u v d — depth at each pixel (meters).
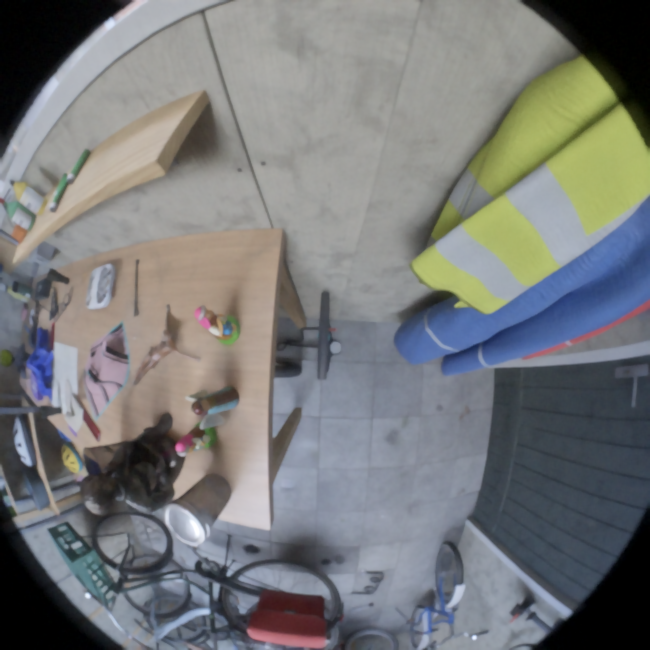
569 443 0.513
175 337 0.362
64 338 0.351
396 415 1.195
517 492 0.755
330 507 1.107
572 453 0.474
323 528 1.082
